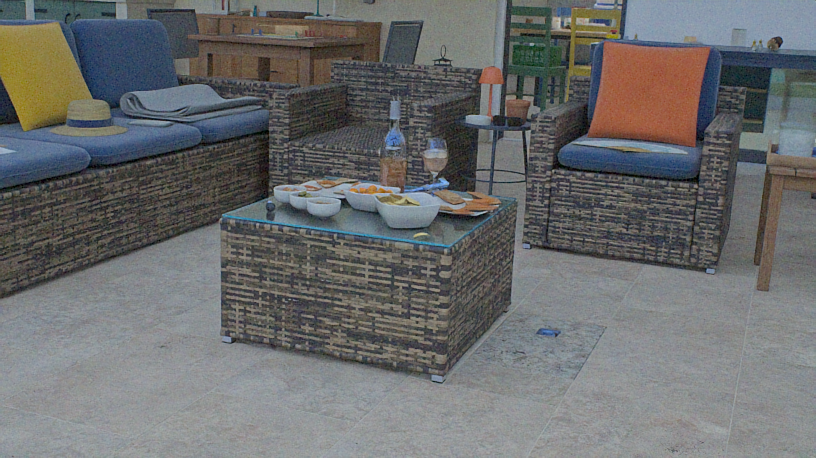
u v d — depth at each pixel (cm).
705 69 396.6
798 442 222.2
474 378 251.9
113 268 336.4
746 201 502.7
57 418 218.6
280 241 255.7
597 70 414.1
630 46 401.3
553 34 834.5
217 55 698.5
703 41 603.0
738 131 389.1
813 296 338.0
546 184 377.1
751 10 588.2
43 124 360.7
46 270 313.4
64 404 226.1
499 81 413.3
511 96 1011.2
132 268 337.3
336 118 463.8
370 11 689.9
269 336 263.2
